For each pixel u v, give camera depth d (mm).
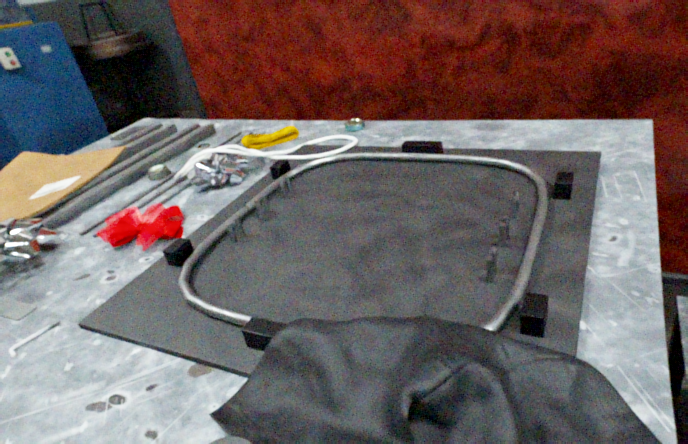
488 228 544
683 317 966
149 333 487
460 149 738
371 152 757
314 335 401
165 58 4138
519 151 698
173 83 4252
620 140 691
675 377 1083
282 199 694
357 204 644
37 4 3699
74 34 3942
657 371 365
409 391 326
